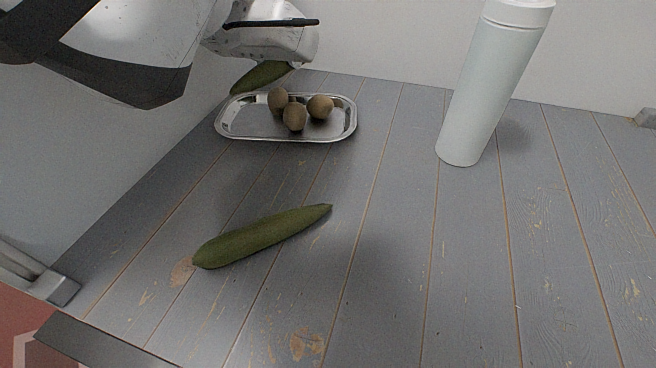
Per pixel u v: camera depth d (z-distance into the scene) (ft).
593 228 1.151
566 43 1.534
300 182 1.352
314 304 0.963
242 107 1.798
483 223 1.178
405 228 1.167
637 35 1.406
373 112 1.746
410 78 1.966
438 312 0.938
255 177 1.379
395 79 2.006
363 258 1.078
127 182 1.317
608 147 1.500
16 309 3.239
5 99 0.834
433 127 1.635
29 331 3.074
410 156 1.467
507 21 0.923
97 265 1.068
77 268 1.059
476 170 1.392
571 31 1.489
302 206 1.253
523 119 1.682
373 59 1.952
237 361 0.848
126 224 1.198
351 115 1.641
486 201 1.258
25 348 2.955
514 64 1.007
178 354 0.862
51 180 1.007
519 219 1.189
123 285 1.013
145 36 0.591
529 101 1.818
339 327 0.912
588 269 1.029
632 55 1.472
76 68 0.512
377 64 1.968
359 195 1.292
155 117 1.388
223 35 1.181
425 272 1.036
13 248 0.859
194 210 1.245
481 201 1.258
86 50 0.513
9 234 0.917
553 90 1.727
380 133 1.602
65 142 1.025
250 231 1.025
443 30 1.688
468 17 1.599
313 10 1.839
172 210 1.247
